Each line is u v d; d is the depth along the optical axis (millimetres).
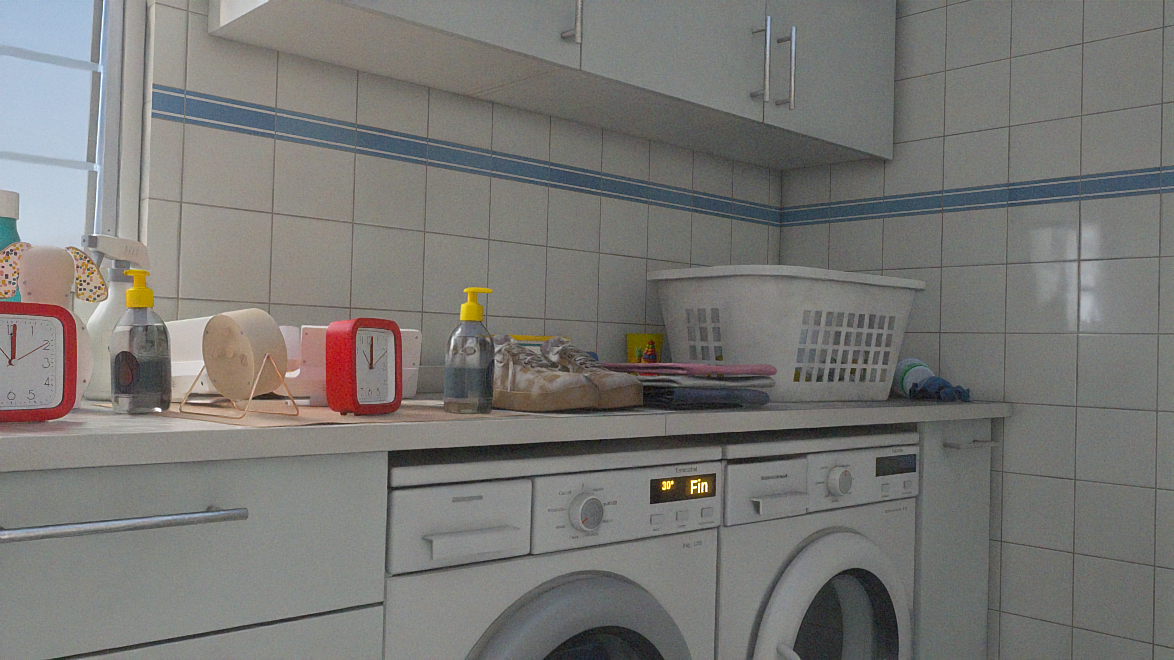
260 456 983
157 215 1518
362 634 1106
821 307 1874
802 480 1677
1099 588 1988
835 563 1679
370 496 1112
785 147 2292
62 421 994
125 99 1519
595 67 1687
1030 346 2105
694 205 2361
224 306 1590
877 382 2024
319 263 1702
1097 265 2011
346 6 1385
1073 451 2033
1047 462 2071
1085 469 2015
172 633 964
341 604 1088
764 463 1607
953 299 2235
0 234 1230
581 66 1667
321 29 1526
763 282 1804
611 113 2012
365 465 1108
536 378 1348
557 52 1629
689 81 1851
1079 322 2033
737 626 1573
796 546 1693
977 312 2193
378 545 1119
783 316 1819
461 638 1210
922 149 2303
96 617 917
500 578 1250
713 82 1898
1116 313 1981
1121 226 1980
